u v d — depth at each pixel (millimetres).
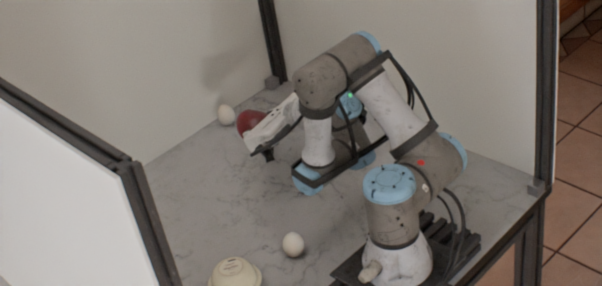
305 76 1365
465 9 1602
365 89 1423
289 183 1790
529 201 1632
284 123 1622
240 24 2014
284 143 1923
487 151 1762
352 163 1542
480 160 1769
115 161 855
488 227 1585
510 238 1627
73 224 1015
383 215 1344
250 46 2063
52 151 925
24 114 957
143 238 869
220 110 1991
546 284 2548
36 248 1247
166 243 897
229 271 1486
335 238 1619
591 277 2542
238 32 2018
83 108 1740
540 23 1450
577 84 3501
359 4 1817
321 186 1510
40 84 1639
